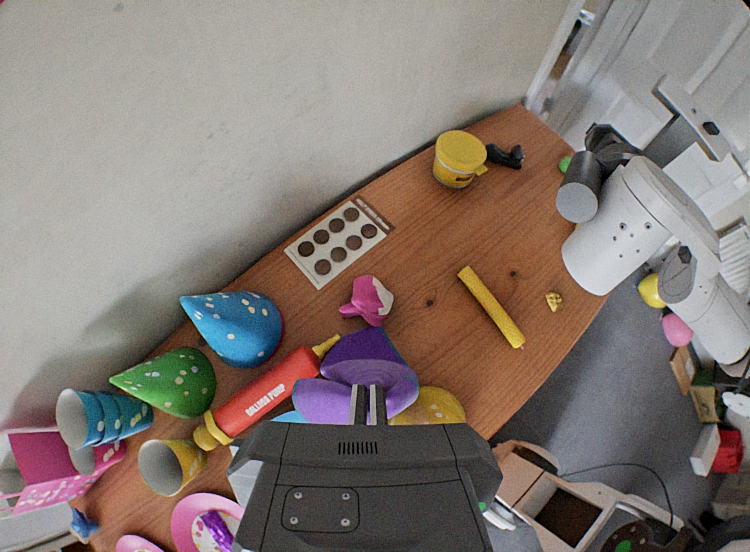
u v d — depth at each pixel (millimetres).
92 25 66
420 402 346
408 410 346
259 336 356
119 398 316
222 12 126
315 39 198
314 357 367
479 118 533
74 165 142
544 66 439
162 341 444
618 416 1145
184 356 366
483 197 455
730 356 138
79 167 148
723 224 690
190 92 174
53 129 105
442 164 417
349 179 454
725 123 331
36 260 164
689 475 1007
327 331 410
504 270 427
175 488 302
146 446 300
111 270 257
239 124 238
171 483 313
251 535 73
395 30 230
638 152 185
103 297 273
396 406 205
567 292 419
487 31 287
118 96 130
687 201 125
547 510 438
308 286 424
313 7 162
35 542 498
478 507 84
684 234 124
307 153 341
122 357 384
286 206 407
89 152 146
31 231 143
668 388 1158
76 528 276
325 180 416
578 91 904
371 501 88
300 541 71
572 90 934
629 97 689
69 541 758
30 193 121
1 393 188
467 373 395
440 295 419
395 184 460
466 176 422
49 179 130
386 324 411
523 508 450
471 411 384
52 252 176
